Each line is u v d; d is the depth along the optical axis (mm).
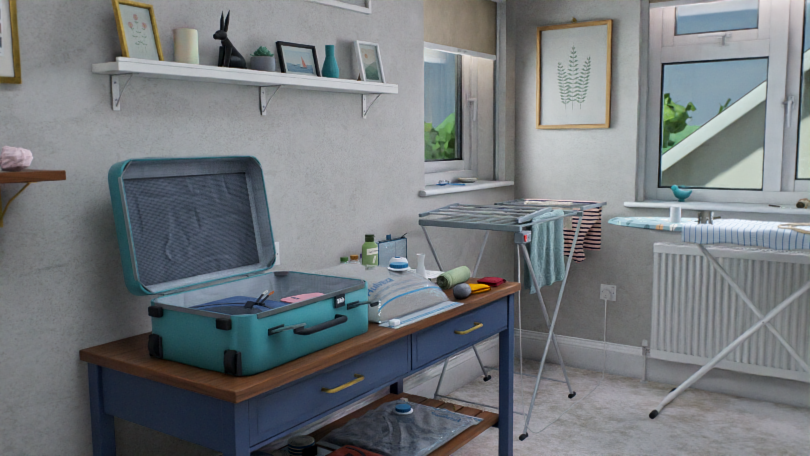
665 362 3824
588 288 4042
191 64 2135
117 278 2114
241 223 2326
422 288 2432
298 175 2721
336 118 2883
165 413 1857
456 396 3671
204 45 2325
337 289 2235
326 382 1964
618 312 3959
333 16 2833
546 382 3869
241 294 2214
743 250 3486
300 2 2677
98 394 1999
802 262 3347
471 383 3865
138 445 2206
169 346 1884
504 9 4029
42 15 1888
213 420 1753
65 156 1962
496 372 4044
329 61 2721
